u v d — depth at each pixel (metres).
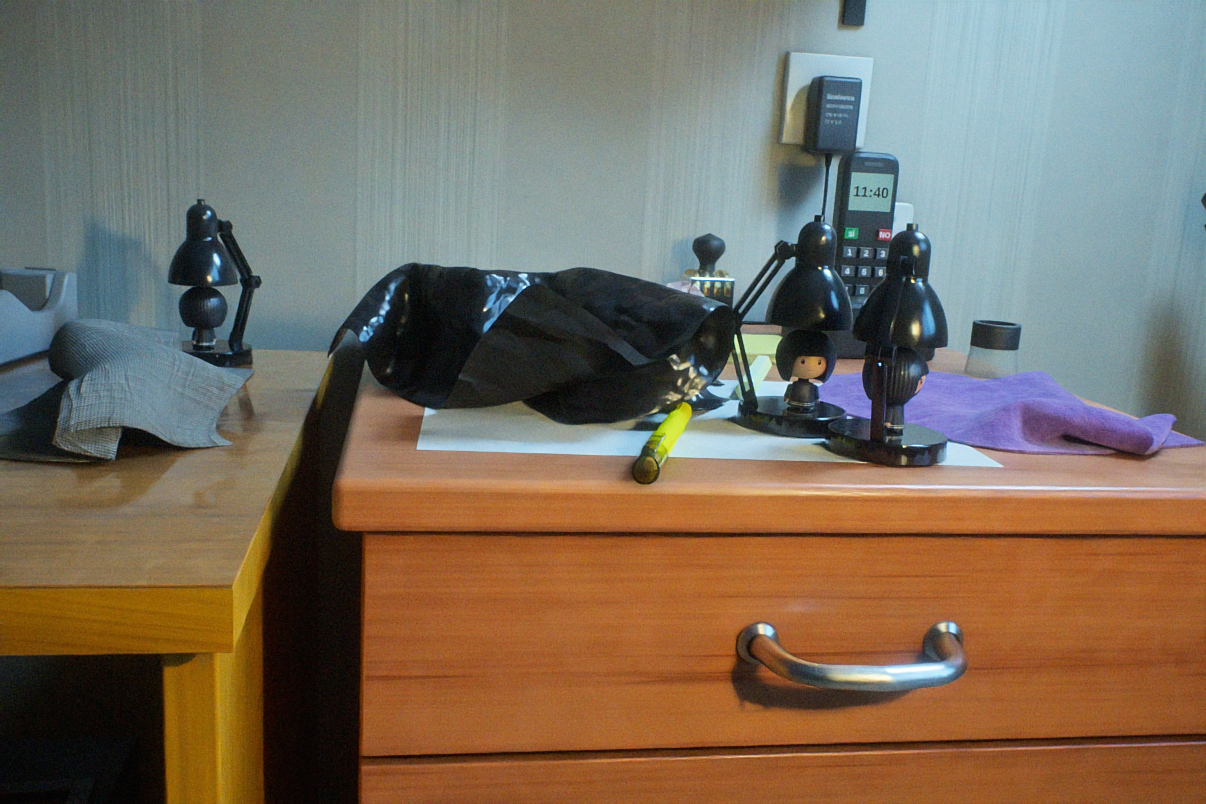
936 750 0.572
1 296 0.756
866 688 0.506
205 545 0.450
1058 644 0.569
